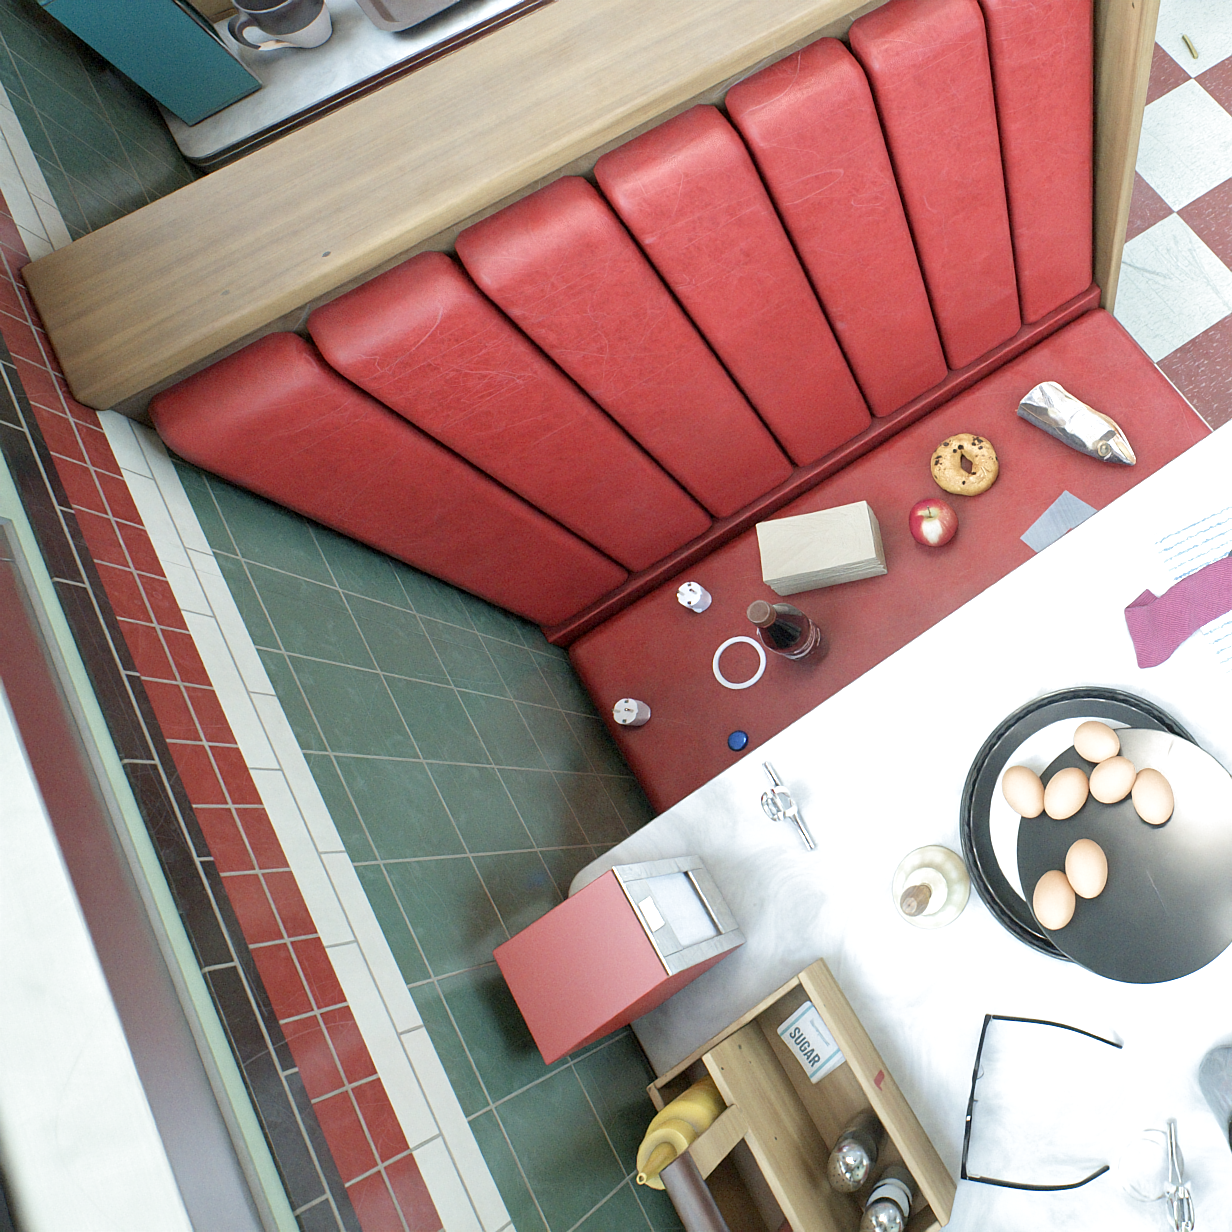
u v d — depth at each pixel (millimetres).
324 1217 461
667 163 790
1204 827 830
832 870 858
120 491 662
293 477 789
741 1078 715
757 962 833
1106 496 1293
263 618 718
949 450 1280
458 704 909
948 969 829
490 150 744
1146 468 1307
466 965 677
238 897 536
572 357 873
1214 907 799
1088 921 816
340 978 565
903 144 921
